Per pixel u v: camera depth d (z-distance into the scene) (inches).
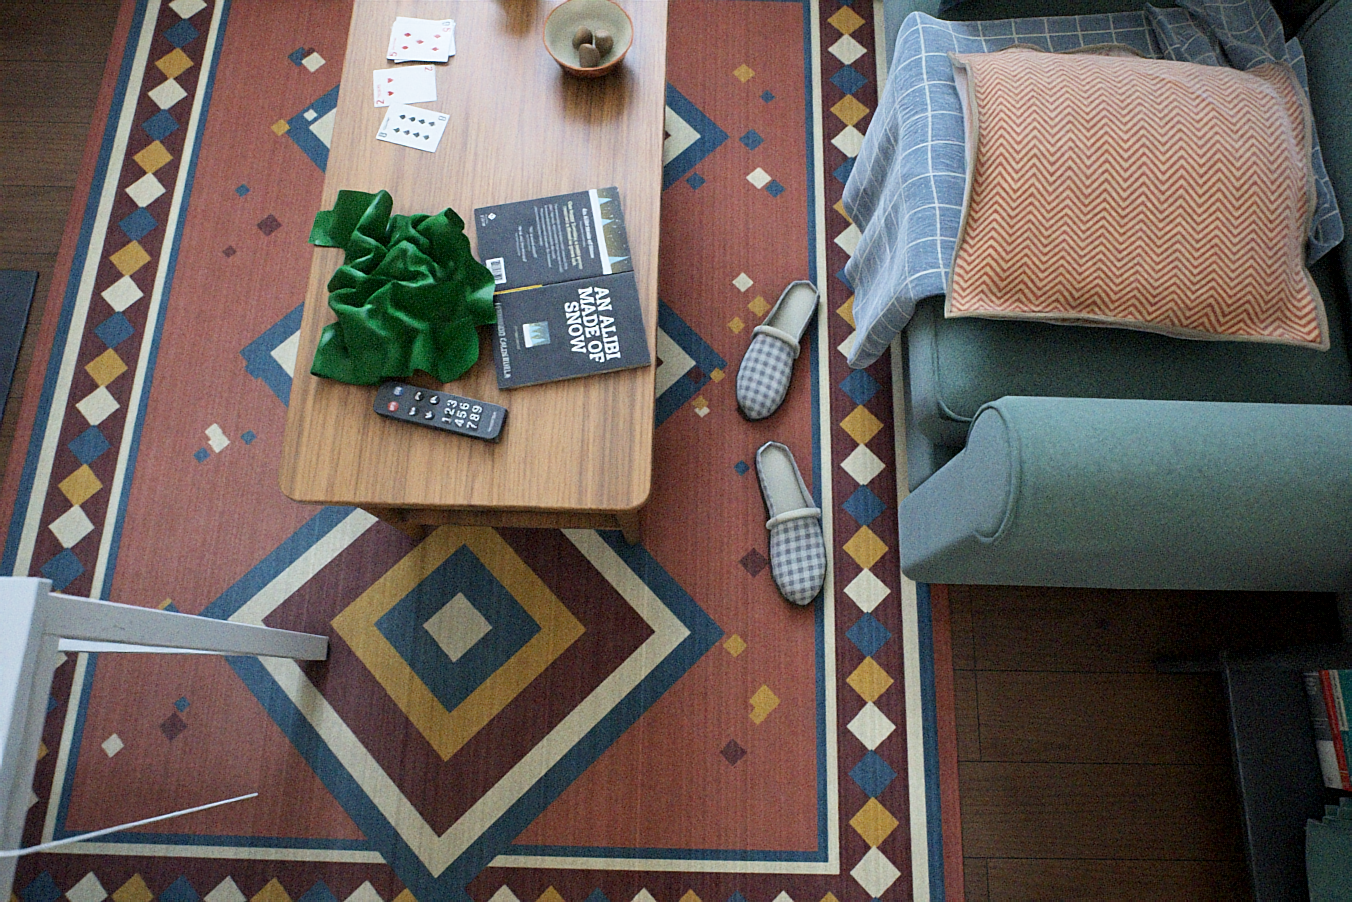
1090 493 33.66
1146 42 48.04
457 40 47.33
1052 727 54.97
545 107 46.22
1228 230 38.08
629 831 52.71
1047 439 33.88
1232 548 35.38
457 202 44.57
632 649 55.69
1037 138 39.36
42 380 60.02
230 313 61.61
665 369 60.93
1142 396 42.73
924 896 51.96
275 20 68.57
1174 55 46.32
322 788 53.08
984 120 40.49
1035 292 38.85
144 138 65.44
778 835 52.78
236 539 57.20
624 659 55.51
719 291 62.63
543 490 40.51
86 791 52.78
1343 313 43.41
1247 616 57.07
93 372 60.23
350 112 45.97
